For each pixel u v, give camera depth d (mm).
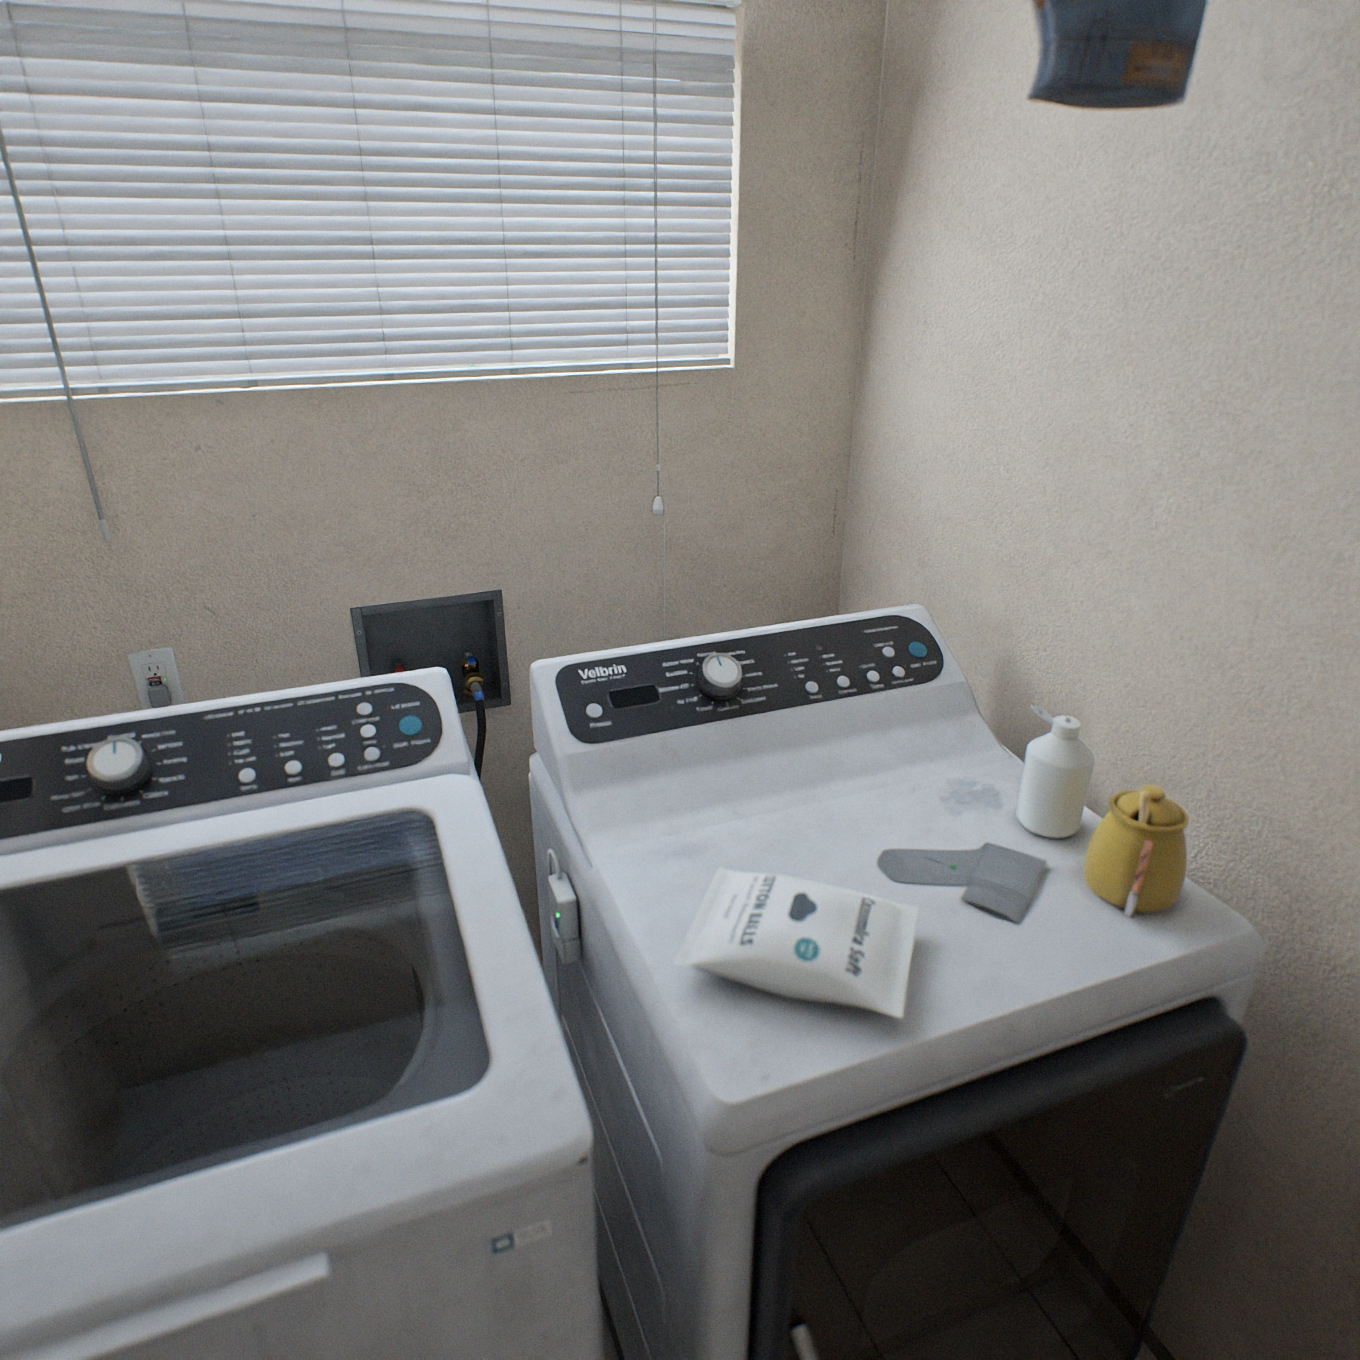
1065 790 1152
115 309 1385
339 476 1584
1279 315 1048
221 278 1418
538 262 1570
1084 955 996
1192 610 1213
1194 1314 1398
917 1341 1160
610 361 1747
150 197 1343
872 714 1388
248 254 1414
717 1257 890
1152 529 1253
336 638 1692
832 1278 909
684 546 1872
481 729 1800
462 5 1392
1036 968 979
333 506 1599
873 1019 914
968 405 1564
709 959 942
